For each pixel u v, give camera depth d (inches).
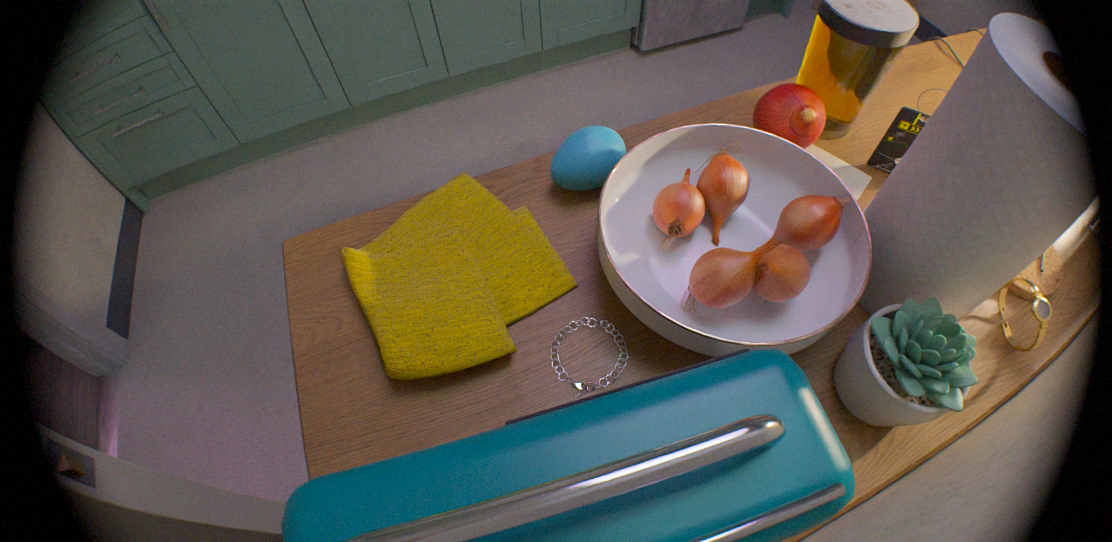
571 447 7.95
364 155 73.17
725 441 6.59
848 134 20.11
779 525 7.28
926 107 21.01
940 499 8.42
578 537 7.21
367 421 14.37
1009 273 11.61
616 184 16.68
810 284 15.31
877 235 14.18
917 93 21.57
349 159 72.88
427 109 78.30
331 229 18.46
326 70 64.40
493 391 14.73
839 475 7.54
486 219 18.18
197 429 50.83
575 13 72.84
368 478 7.89
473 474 7.78
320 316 16.40
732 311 15.33
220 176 72.69
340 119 74.20
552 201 18.72
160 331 57.91
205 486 17.74
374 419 14.39
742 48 84.06
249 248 64.52
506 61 77.70
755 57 82.51
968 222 11.02
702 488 7.50
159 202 70.53
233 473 48.16
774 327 14.58
